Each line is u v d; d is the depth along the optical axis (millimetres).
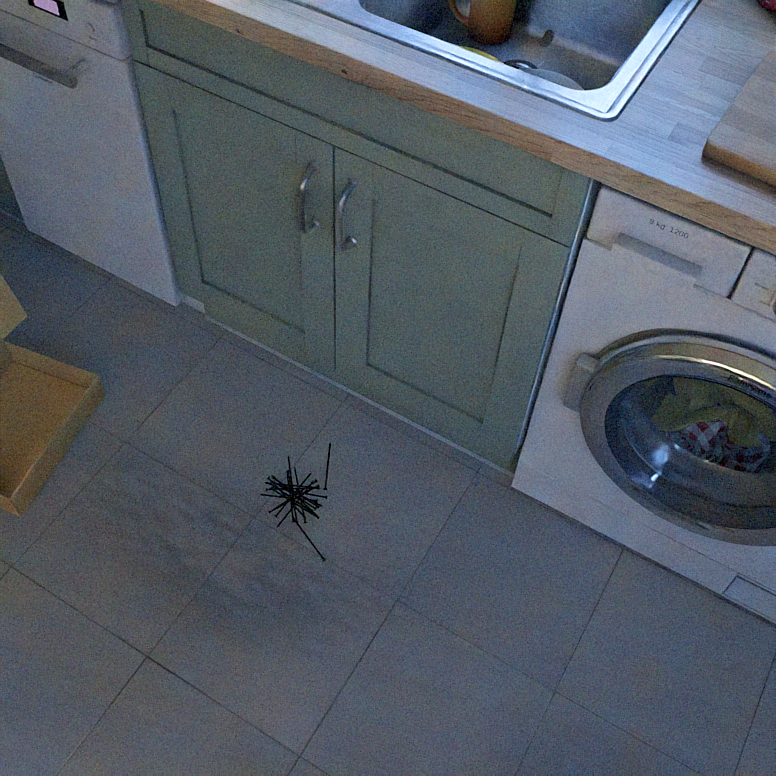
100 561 1758
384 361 1764
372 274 1595
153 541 1788
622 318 1387
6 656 1638
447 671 1666
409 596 1749
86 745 1555
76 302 2139
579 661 1689
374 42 1262
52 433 1920
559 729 1614
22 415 1942
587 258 1340
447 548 1813
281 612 1716
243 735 1580
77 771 1529
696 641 1723
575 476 1738
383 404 1987
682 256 1242
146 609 1705
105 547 1775
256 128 1474
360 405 2006
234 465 1900
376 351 1754
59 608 1697
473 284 1476
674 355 1327
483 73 1228
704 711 1645
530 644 1704
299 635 1691
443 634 1707
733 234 1119
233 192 1639
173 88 1512
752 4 1374
